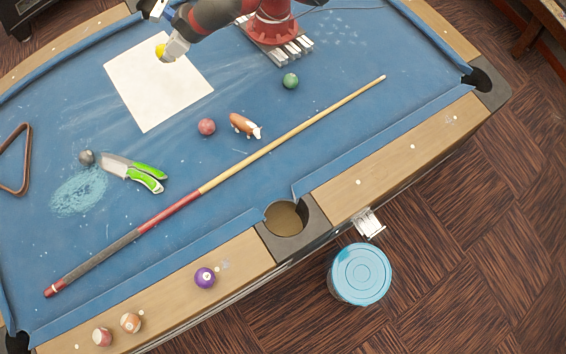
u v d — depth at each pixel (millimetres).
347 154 1063
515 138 2130
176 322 824
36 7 2074
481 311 1613
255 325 1557
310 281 1663
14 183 991
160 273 876
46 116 1115
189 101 1166
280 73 1241
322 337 1547
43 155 1046
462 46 1335
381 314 1605
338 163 1048
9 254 881
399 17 1439
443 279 1691
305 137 1130
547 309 1595
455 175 1966
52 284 845
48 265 888
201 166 1064
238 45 1293
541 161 2067
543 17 1845
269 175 1064
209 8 719
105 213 978
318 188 1008
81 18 2418
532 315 1587
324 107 1186
